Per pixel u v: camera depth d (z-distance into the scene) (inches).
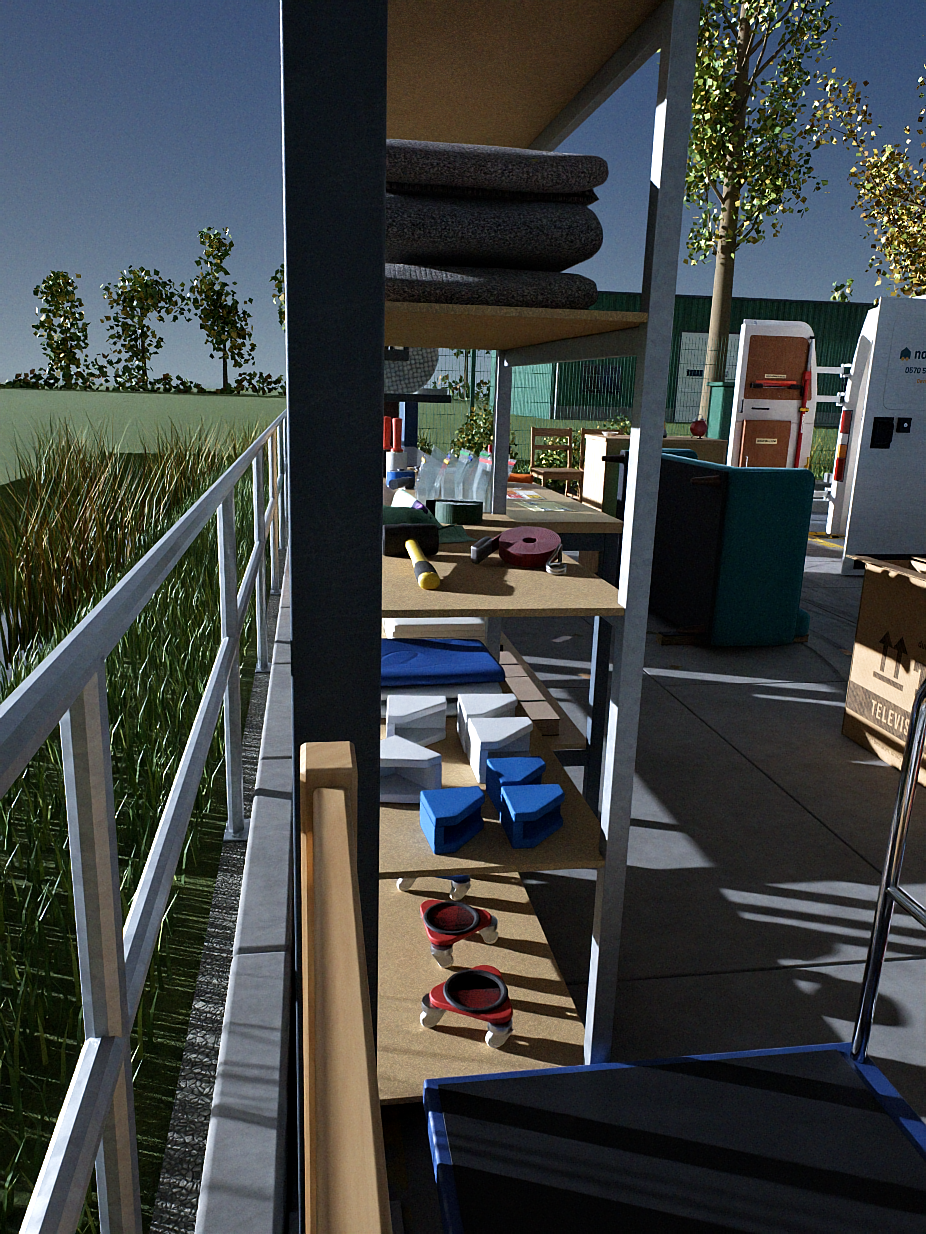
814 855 96.66
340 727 39.63
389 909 76.02
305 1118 27.93
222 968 75.20
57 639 167.57
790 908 86.50
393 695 72.12
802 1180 48.69
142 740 112.25
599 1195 47.39
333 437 36.50
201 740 65.39
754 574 164.36
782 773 117.50
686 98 43.88
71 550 239.69
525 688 113.78
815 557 278.40
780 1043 68.41
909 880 92.22
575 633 182.52
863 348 307.05
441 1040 60.97
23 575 237.82
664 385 47.22
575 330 54.12
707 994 73.73
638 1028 69.54
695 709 140.48
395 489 118.89
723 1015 71.29
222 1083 56.21
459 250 48.17
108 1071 34.19
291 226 34.33
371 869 41.58
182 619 178.66
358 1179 12.72
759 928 83.09
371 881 41.74
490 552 61.67
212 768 115.18
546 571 59.58
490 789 61.36
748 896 88.34
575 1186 47.88
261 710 134.63
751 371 308.70
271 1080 56.54
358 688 39.31
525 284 48.05
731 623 166.06
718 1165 49.46
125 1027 36.32
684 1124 52.15
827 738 130.09
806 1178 48.82
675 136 44.23
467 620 137.16
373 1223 12.06
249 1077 56.74
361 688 39.33
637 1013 71.22
